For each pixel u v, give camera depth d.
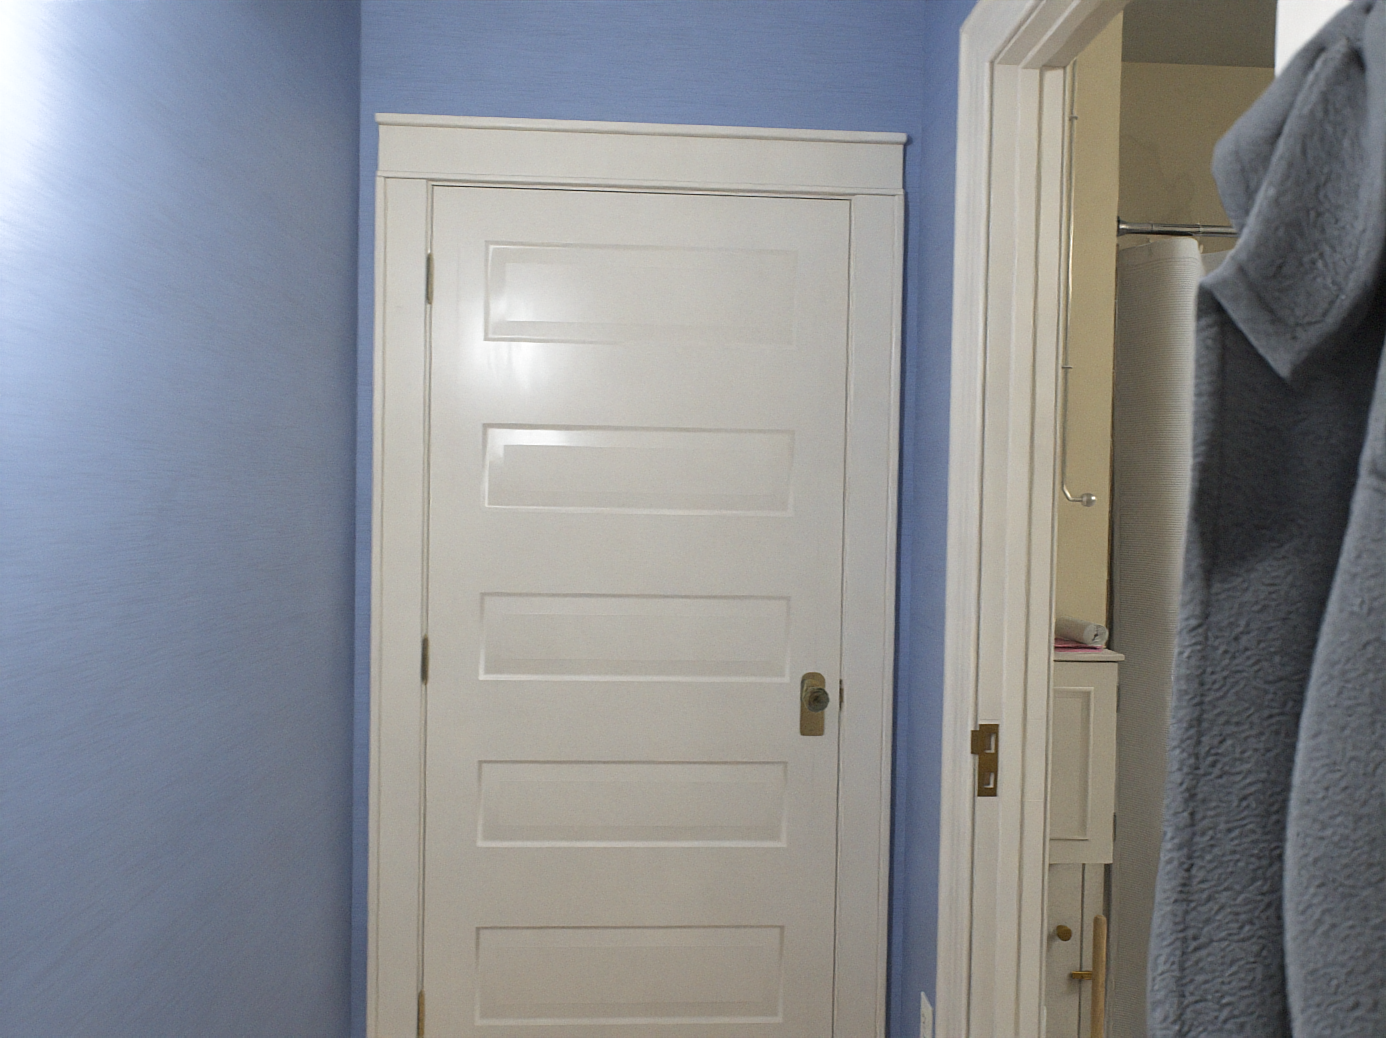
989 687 1.671
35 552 0.980
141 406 1.179
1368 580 0.436
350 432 2.004
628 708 2.091
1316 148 0.478
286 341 1.644
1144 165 2.882
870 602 2.096
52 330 1.001
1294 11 0.733
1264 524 0.500
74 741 1.052
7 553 0.937
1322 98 0.473
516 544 2.070
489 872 2.084
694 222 2.074
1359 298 0.477
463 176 2.023
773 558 2.100
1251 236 0.495
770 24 2.072
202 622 1.351
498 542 2.068
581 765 2.095
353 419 2.023
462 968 2.086
